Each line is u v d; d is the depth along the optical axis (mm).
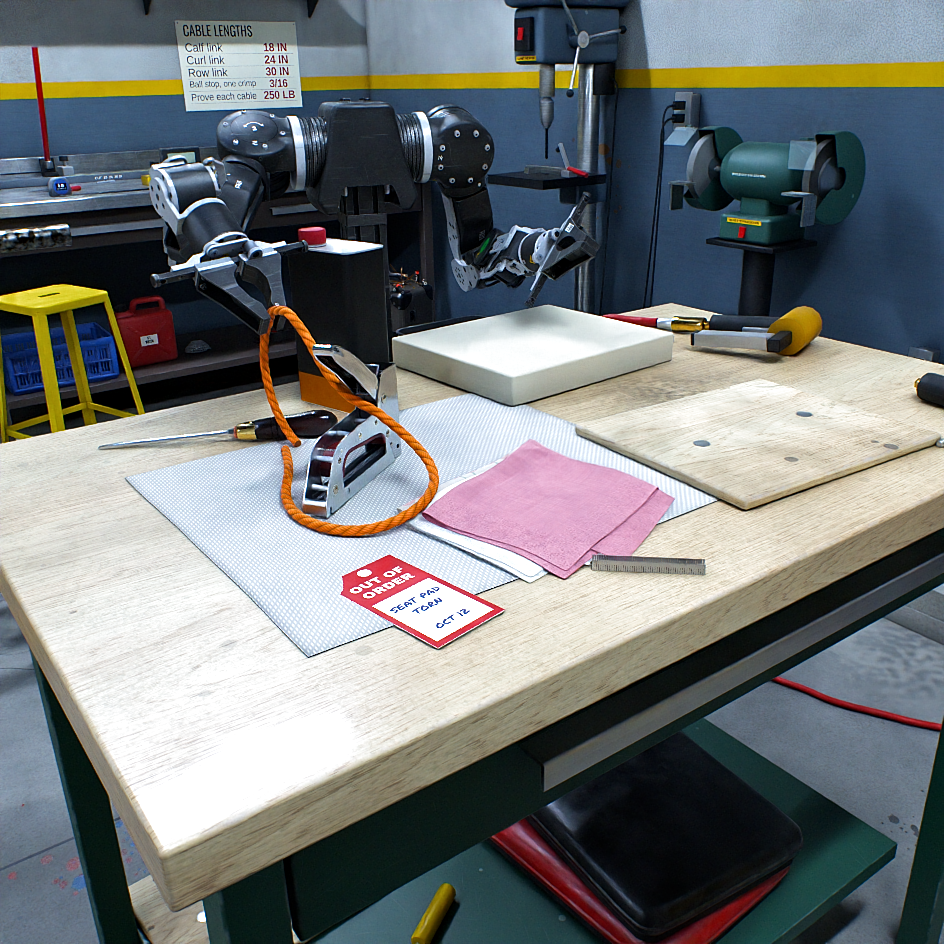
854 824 1466
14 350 3780
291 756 564
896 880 1603
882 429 1018
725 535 820
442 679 633
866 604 929
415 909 1334
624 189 3405
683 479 920
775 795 1528
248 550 810
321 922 659
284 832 541
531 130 3732
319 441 880
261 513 879
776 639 854
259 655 664
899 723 1986
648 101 3216
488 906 1336
